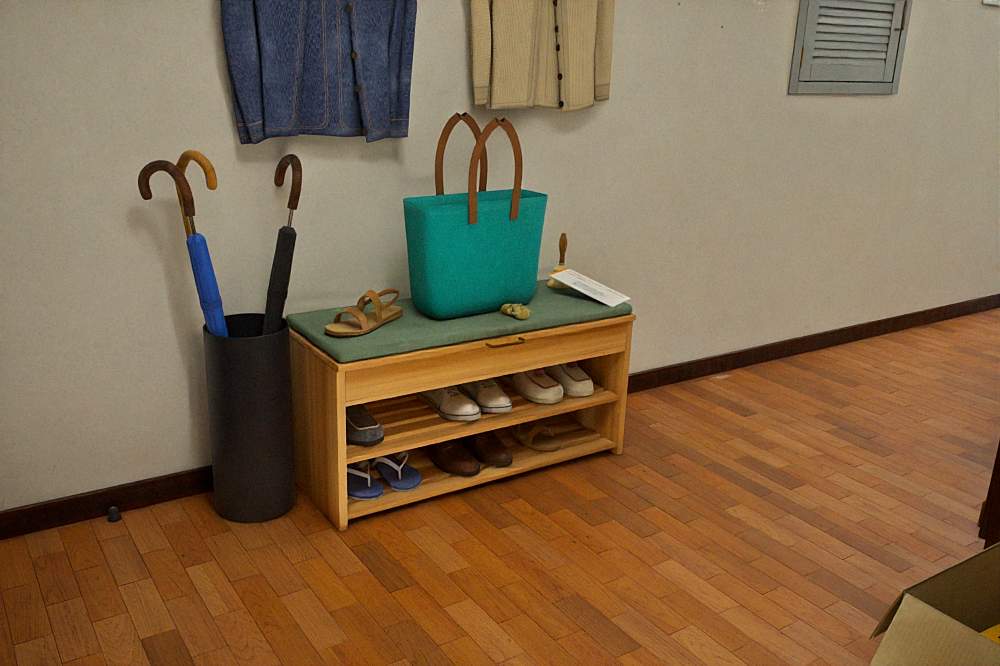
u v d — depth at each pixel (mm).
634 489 2451
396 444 2239
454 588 1978
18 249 1963
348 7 2146
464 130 2495
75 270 2039
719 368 3354
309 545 2124
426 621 1862
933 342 3820
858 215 3592
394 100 2300
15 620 1818
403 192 2443
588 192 2798
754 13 2978
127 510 2245
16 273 1974
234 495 2188
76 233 2019
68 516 2168
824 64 3230
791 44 3115
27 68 1880
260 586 1959
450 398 2405
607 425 2670
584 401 2554
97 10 1921
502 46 2414
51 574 1975
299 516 2250
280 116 2134
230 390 2103
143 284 2131
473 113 2496
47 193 1965
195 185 2134
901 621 1541
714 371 3343
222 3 1996
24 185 1936
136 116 2021
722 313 3301
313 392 2203
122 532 2150
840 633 1873
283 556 2075
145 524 2188
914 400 3164
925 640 1503
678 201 3022
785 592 2008
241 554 2077
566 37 2518
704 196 3084
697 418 2940
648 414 2958
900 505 2419
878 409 3071
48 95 1914
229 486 2184
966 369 3501
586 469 2557
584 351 2468
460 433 2320
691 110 2942
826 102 3299
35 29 1868
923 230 3875
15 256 1964
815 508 2386
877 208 3649
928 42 3535
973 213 4058
